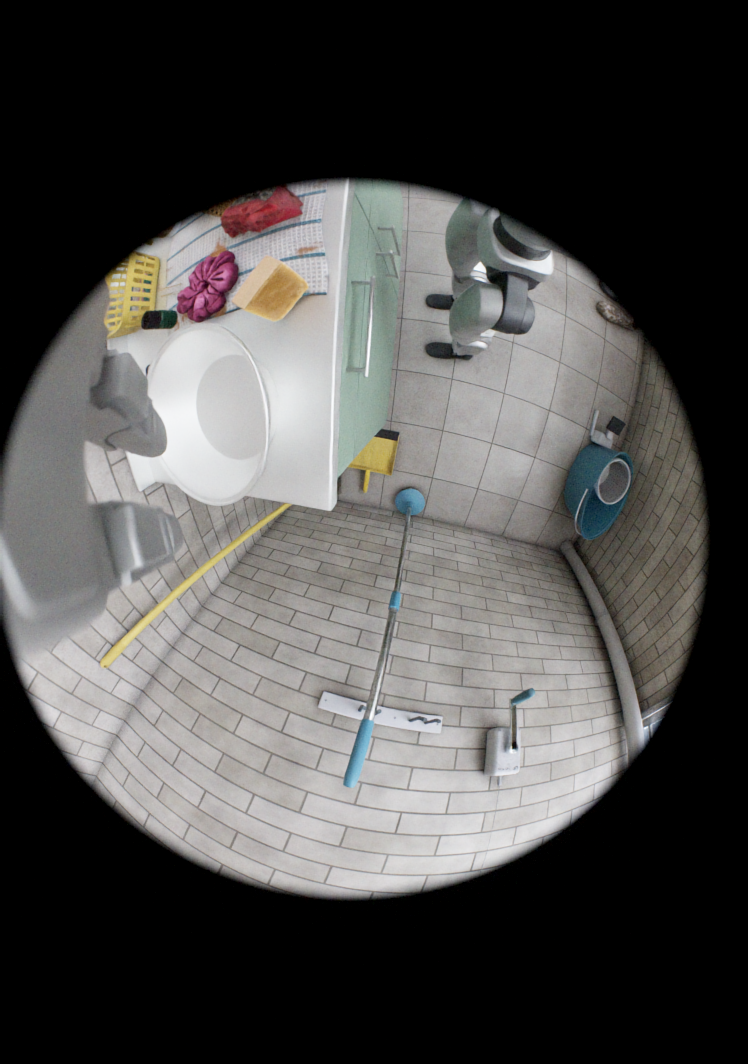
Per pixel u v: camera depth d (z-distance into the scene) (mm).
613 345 350
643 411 398
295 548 1010
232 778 322
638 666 352
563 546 1040
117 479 346
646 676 289
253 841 192
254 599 779
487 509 1121
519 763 308
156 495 472
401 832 241
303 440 299
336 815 284
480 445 944
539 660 591
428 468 1096
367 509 1299
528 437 833
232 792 291
